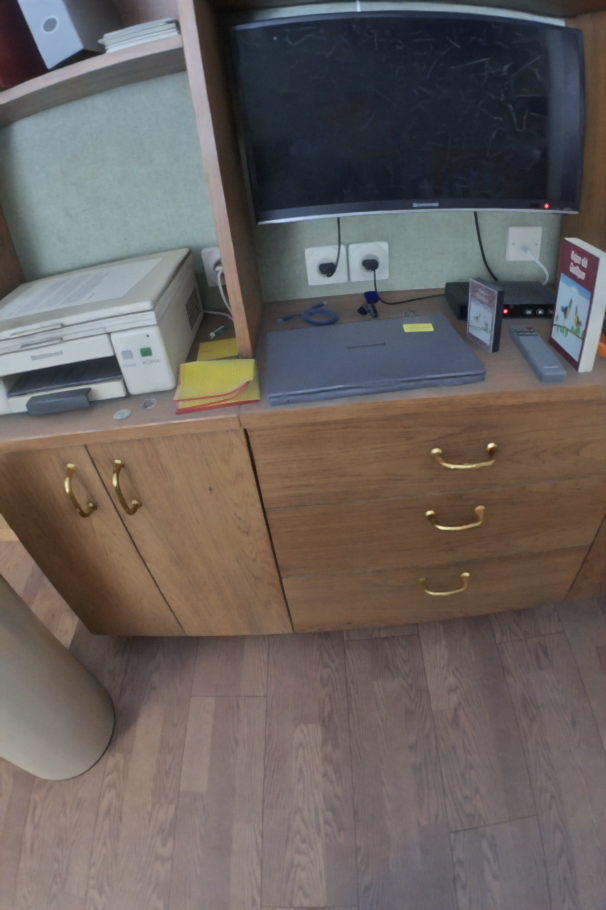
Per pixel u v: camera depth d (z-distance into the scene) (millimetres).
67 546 908
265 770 909
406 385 672
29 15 407
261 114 687
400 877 690
